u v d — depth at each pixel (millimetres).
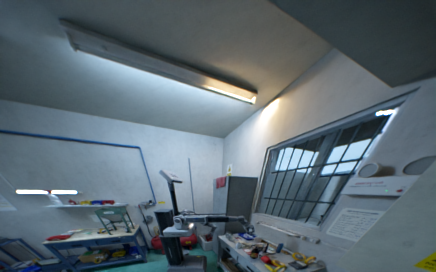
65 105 1190
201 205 2429
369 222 710
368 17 333
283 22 586
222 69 816
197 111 1254
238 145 1618
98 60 769
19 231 1702
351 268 692
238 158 1678
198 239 2866
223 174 2159
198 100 1100
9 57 759
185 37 648
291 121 970
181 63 779
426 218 458
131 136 1542
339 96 709
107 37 648
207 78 851
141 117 1371
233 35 637
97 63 788
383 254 573
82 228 1946
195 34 635
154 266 2015
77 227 1914
